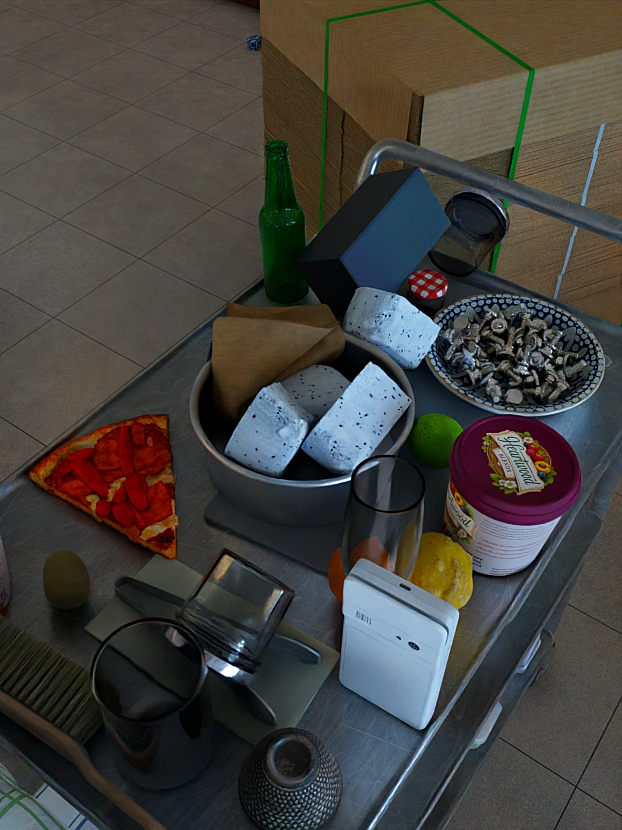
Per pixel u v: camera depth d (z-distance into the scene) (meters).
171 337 2.329
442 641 0.601
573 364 0.999
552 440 0.785
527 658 1.428
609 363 1.018
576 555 1.223
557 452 0.775
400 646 0.638
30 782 0.998
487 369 0.966
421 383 0.988
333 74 1.764
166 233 2.652
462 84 1.539
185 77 3.352
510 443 0.779
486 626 0.782
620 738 1.597
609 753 1.578
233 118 3.140
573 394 0.940
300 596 0.801
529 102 1.627
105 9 3.773
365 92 1.669
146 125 3.096
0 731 0.708
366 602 0.624
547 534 0.780
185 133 3.062
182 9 3.786
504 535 0.761
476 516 0.760
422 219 1.039
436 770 1.015
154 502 0.848
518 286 1.104
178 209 2.741
